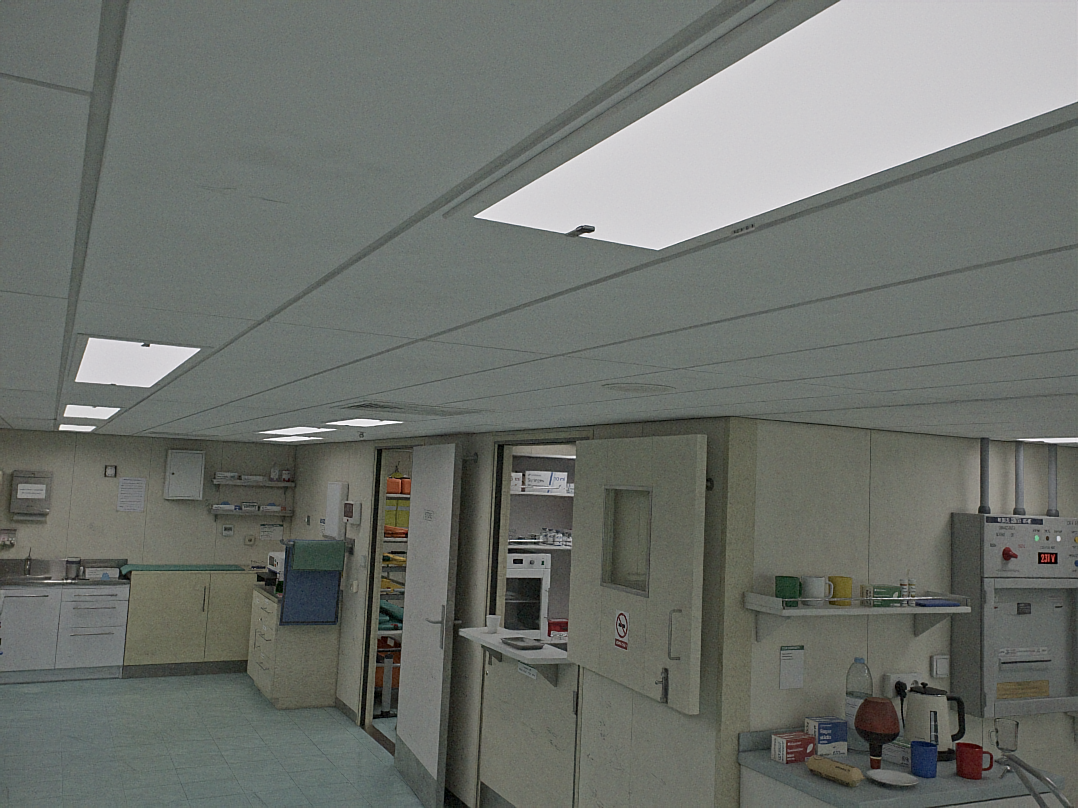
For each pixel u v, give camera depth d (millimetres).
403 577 9780
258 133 765
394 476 9722
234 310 1618
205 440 8987
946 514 3818
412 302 1468
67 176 908
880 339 1621
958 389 2265
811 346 1719
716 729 3303
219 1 555
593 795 3985
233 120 740
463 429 5075
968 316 1381
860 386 2296
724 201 874
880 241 1001
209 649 8419
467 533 5391
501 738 4809
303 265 1242
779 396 2616
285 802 5252
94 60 645
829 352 1781
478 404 3365
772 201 868
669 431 3692
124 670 8120
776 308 1404
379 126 737
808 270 1142
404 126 734
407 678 5831
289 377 2721
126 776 5595
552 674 4334
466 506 5435
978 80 605
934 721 3343
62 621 7937
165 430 7140
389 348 2047
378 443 6999
